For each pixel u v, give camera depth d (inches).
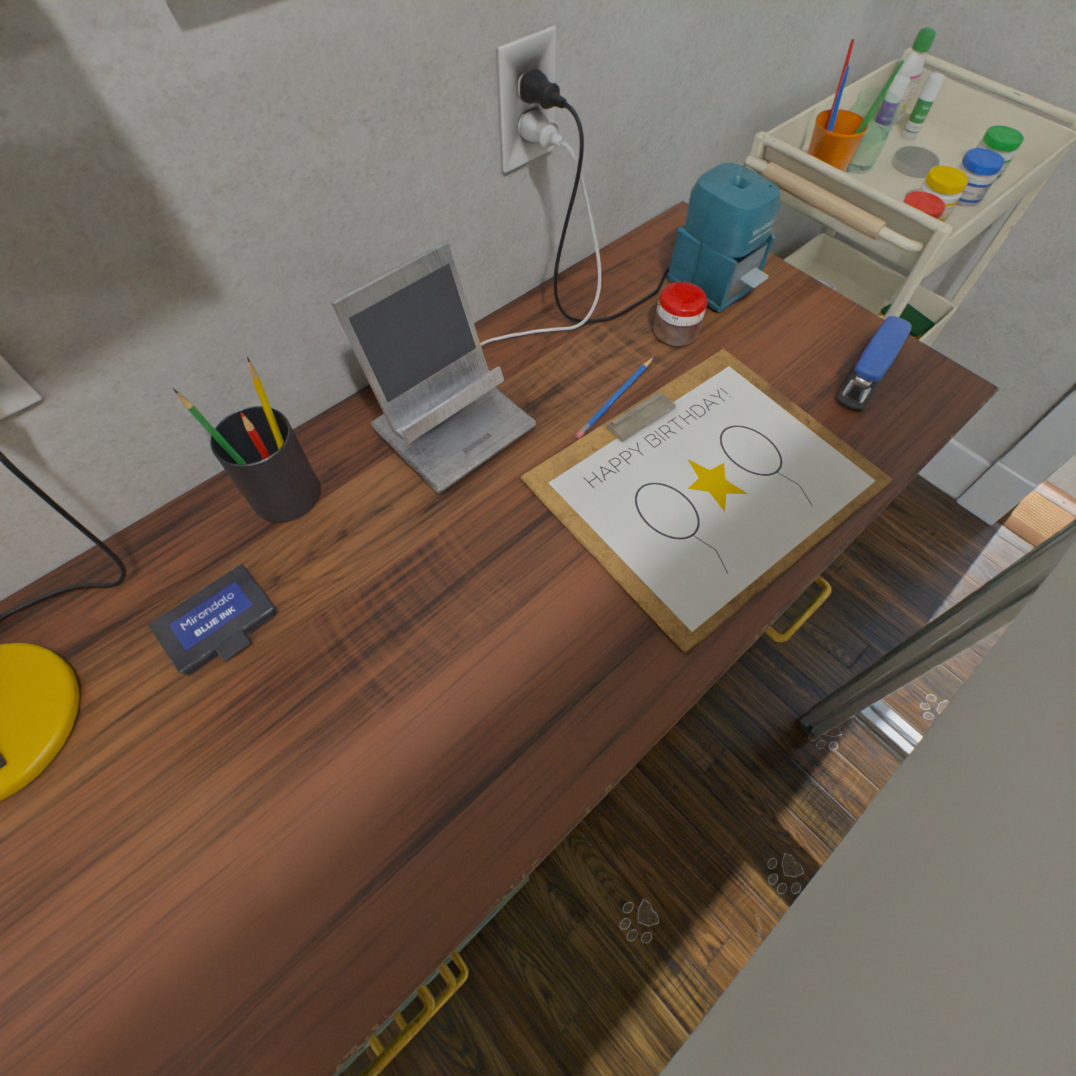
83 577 25.63
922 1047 7.41
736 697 53.45
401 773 22.00
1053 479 65.83
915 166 40.59
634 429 29.46
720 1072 11.22
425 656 24.18
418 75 23.10
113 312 21.20
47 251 18.83
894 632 56.74
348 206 24.57
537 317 34.00
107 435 23.88
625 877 46.44
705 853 47.35
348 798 21.56
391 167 24.75
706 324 33.95
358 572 25.97
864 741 51.77
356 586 25.64
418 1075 40.51
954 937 8.63
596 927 44.81
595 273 35.96
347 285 26.91
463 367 28.67
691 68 32.80
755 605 25.52
